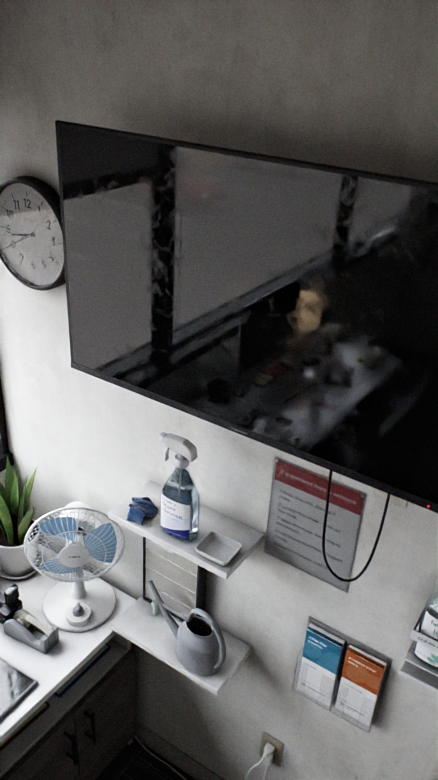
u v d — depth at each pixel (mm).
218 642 1747
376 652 1766
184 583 1856
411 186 1012
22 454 2128
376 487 1256
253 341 1286
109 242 1397
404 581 1472
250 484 1620
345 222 1092
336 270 1133
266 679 1873
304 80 1173
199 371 1395
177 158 1225
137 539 1962
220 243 1243
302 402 1277
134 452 1819
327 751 1846
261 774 2068
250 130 1266
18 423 2074
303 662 1713
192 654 1738
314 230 1127
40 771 1893
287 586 1684
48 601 1997
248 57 1214
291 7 1136
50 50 1455
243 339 1298
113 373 1547
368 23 1078
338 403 1232
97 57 1395
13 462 2174
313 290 1171
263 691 1901
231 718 2040
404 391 1149
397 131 1119
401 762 1698
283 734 1926
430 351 1095
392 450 1207
